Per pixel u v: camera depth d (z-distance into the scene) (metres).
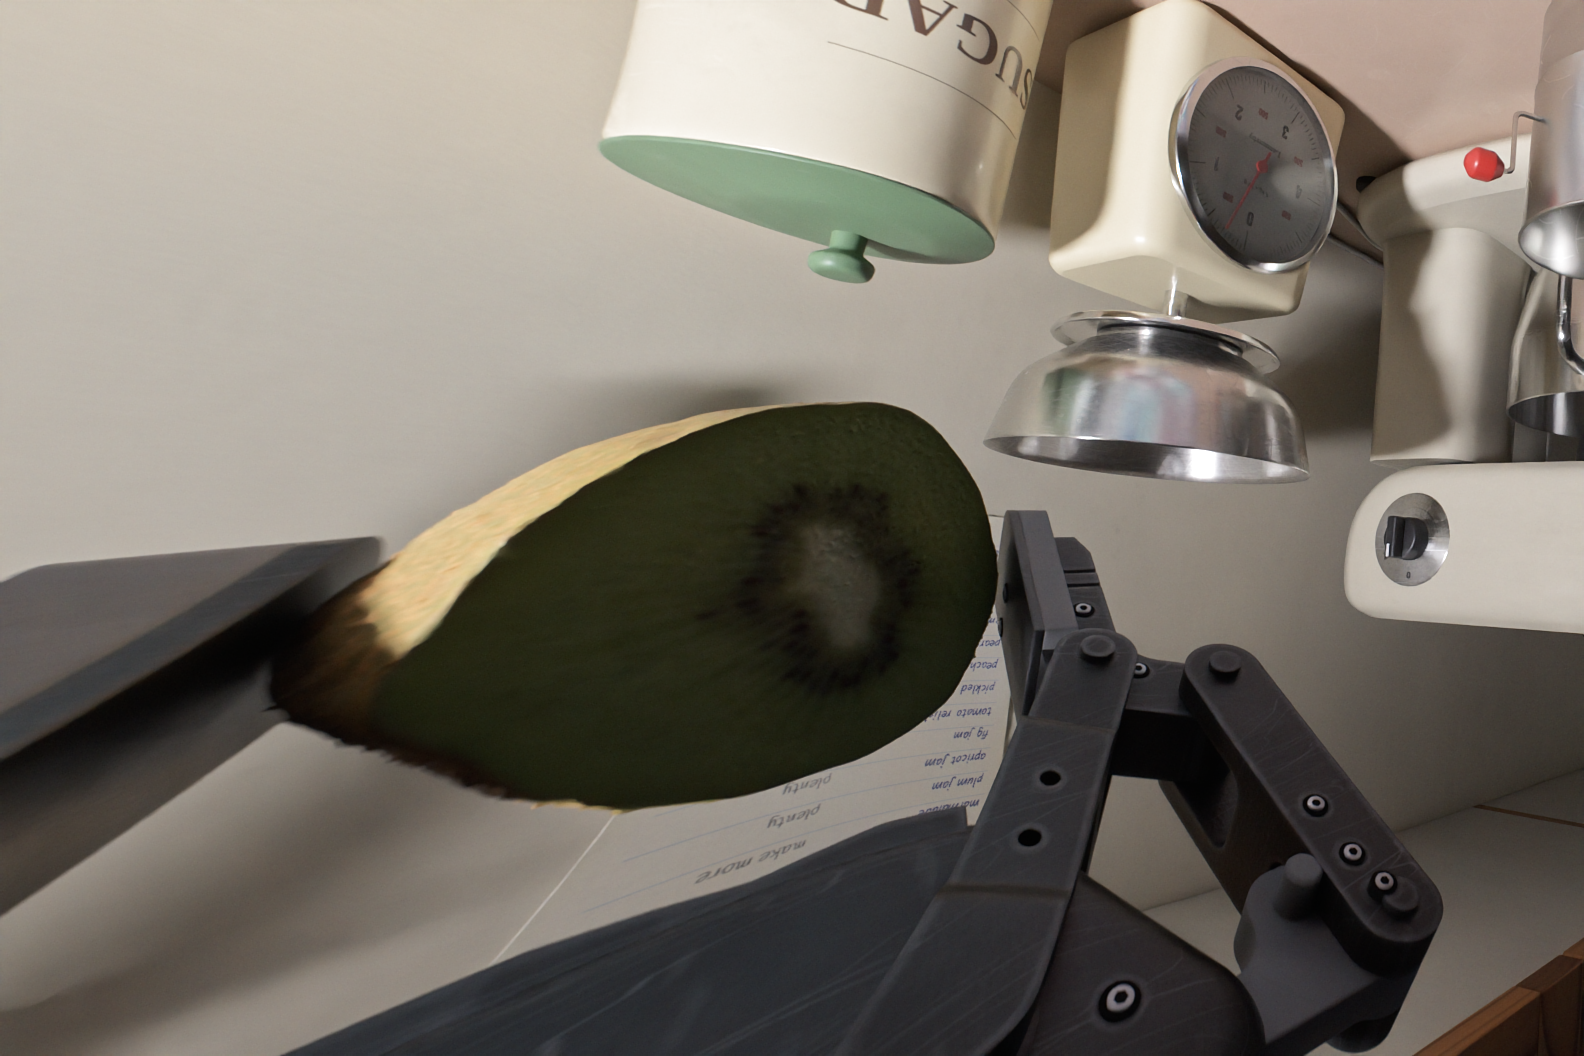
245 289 0.371
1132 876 0.610
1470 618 0.626
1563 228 0.524
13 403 0.357
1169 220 0.471
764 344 0.440
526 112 0.403
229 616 0.110
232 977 0.378
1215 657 0.137
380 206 0.383
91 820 0.111
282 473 0.371
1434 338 0.696
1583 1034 0.552
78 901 0.365
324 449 0.374
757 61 0.346
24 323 0.359
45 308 0.360
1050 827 0.096
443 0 0.400
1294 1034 0.098
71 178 0.364
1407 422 0.691
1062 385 0.437
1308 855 0.112
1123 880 0.603
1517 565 0.608
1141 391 0.439
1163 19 0.480
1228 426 0.456
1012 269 0.564
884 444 0.135
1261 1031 0.092
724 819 0.428
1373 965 0.106
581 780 0.115
